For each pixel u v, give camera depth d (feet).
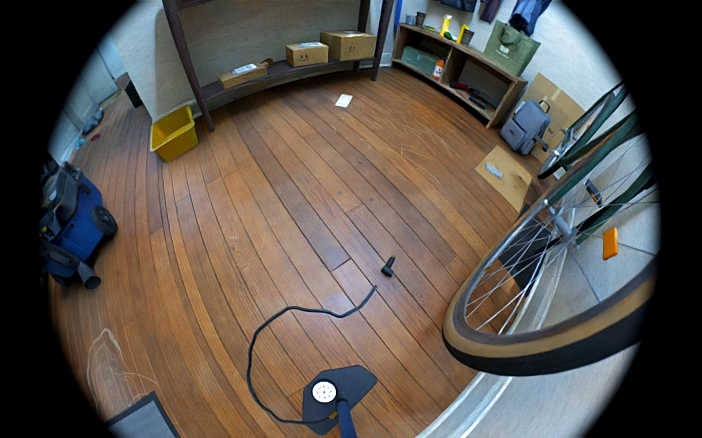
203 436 1.101
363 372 1.639
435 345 1.830
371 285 2.081
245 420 1.295
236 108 3.370
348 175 2.716
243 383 1.480
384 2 2.535
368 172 2.778
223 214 2.275
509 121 3.466
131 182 2.359
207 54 2.417
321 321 1.869
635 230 0.864
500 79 3.608
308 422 1.337
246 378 1.488
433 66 4.297
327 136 3.066
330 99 3.659
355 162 2.844
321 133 3.091
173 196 2.318
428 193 2.726
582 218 2.155
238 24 2.288
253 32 2.597
